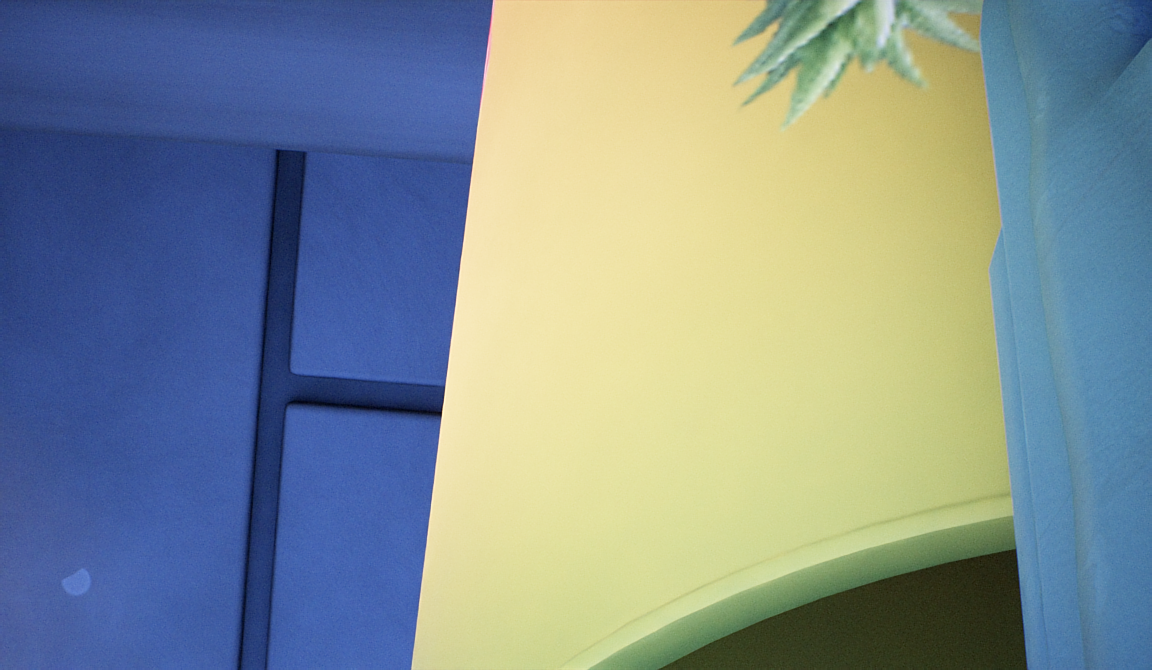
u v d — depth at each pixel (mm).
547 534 155
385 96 443
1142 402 110
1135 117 120
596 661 145
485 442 168
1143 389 110
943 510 137
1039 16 134
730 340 152
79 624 1285
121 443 1275
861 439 143
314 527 1278
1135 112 120
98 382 1271
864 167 155
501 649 154
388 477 1275
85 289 1266
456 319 187
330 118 444
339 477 1275
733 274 155
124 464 1276
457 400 177
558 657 148
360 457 1274
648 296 159
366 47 442
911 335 146
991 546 137
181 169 1259
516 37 191
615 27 177
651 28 173
